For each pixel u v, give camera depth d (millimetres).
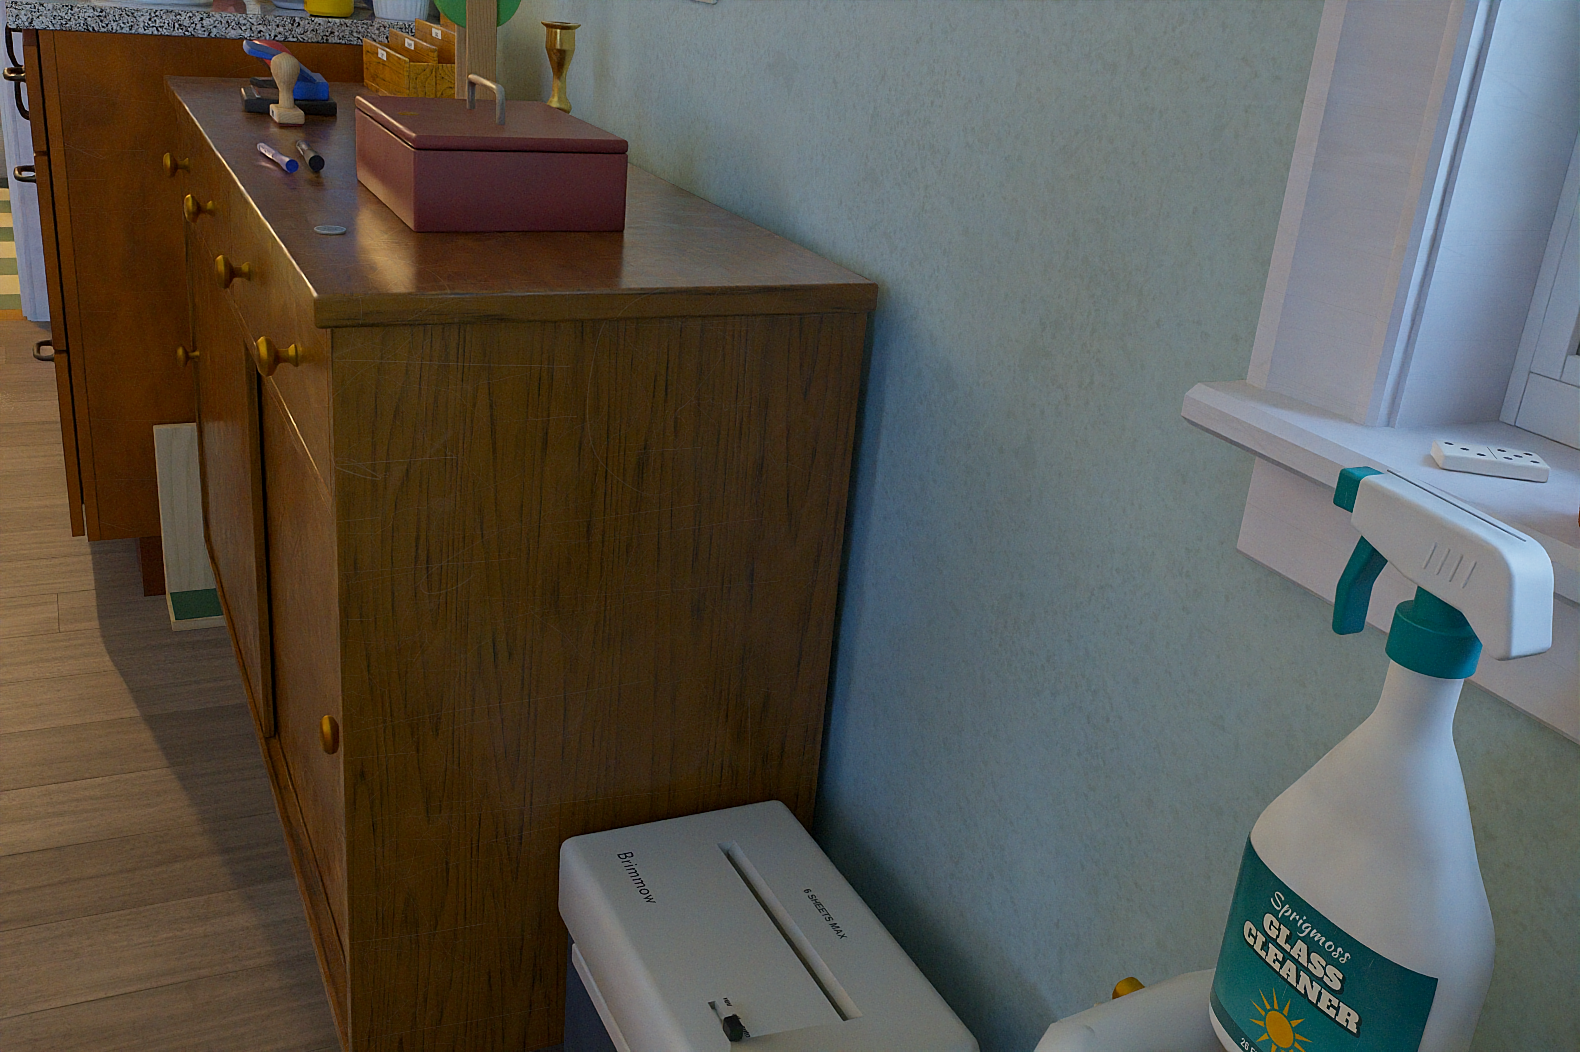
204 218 1777
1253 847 640
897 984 1079
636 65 1668
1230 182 845
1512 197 730
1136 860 978
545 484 1119
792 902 1159
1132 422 942
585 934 1169
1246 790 877
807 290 1139
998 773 1120
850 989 1069
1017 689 1087
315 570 1338
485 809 1204
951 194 1108
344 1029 1300
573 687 1196
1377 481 578
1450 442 712
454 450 1078
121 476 2336
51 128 2116
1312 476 728
